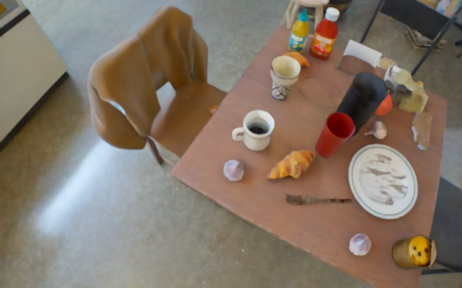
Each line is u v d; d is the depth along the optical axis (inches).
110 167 61.05
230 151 30.33
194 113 47.01
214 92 49.25
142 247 51.99
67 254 50.69
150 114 43.85
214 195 27.82
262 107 33.25
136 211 55.83
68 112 69.40
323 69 36.41
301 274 48.93
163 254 51.35
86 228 53.70
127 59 34.80
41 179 59.38
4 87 56.54
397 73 32.76
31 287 46.97
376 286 22.66
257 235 53.16
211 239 52.90
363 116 26.46
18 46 55.65
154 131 45.31
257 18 87.33
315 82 35.22
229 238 52.97
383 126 29.22
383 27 86.31
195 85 50.15
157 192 58.01
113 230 53.65
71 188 58.32
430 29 43.08
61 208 55.82
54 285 47.36
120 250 51.56
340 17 85.18
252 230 53.70
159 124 46.00
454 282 46.02
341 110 28.55
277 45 38.85
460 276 46.51
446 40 84.07
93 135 65.51
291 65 31.09
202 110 47.30
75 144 64.26
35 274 48.28
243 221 54.68
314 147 30.39
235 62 76.88
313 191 27.80
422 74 75.03
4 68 54.67
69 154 62.84
